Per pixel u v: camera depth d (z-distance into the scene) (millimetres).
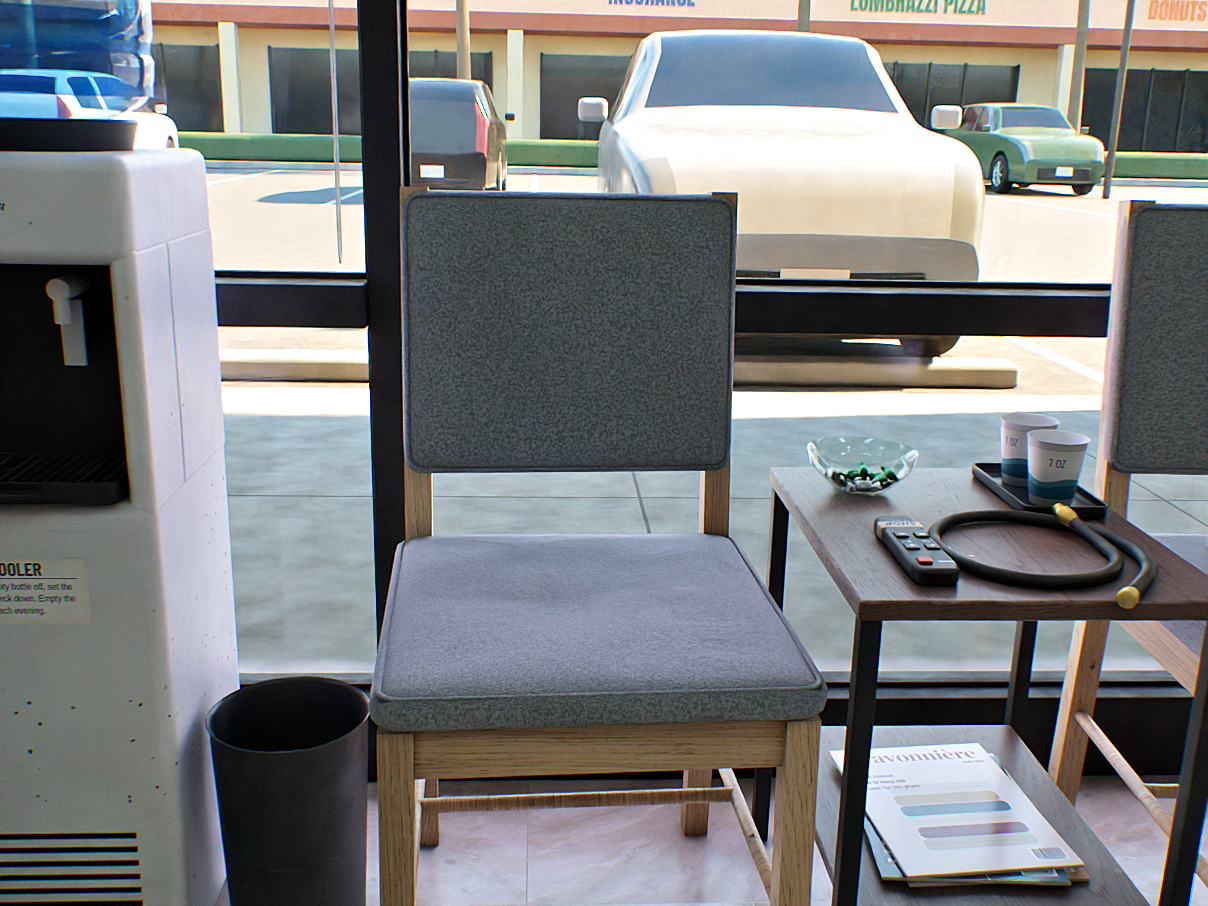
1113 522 1403
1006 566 1253
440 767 1159
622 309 1504
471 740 1154
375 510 1745
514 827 1751
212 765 1507
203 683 1463
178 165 1349
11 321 1318
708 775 1708
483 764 1163
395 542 1759
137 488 1265
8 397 1340
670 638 1225
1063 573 1237
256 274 1686
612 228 1486
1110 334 1590
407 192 1469
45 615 1293
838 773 1561
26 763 1339
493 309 1486
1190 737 1232
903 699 1872
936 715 1882
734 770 1890
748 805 1821
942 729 1682
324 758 1377
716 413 1541
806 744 1184
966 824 1426
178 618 1359
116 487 1258
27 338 1324
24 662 1307
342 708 1525
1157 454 1578
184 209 1371
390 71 1583
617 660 1182
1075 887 1335
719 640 1225
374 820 1761
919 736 1661
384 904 1179
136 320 1220
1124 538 1306
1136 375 1562
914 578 1200
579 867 1661
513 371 1499
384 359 1686
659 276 1503
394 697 1126
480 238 1473
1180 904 1270
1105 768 1923
